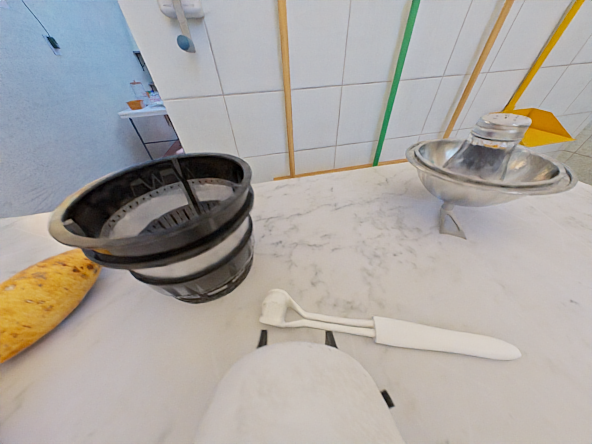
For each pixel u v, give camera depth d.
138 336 0.156
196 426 0.115
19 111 1.267
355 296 0.173
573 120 0.969
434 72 0.673
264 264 0.205
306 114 0.668
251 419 0.055
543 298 0.164
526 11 0.618
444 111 0.778
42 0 1.576
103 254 0.107
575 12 0.625
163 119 3.331
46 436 0.116
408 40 0.558
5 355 0.134
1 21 1.269
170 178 0.188
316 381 0.065
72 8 1.858
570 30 0.686
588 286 0.170
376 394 0.071
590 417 0.111
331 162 0.814
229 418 0.058
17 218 0.294
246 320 0.161
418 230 0.233
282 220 0.261
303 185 0.331
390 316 0.158
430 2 0.550
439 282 0.180
